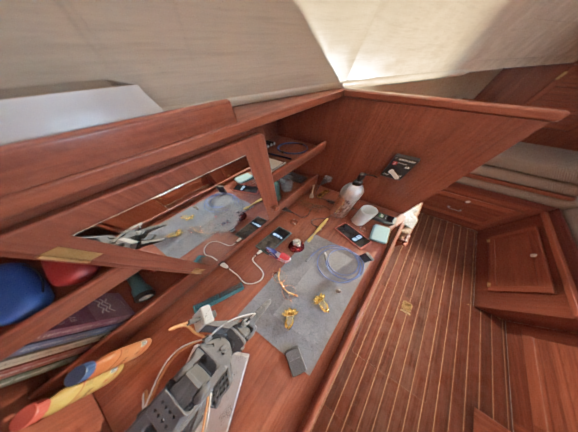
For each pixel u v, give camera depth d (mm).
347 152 570
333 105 463
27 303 212
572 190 957
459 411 758
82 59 164
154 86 212
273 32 237
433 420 740
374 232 589
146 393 211
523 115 298
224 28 204
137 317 363
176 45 193
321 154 642
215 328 247
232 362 352
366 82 443
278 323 412
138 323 380
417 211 947
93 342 345
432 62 491
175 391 184
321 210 694
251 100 305
